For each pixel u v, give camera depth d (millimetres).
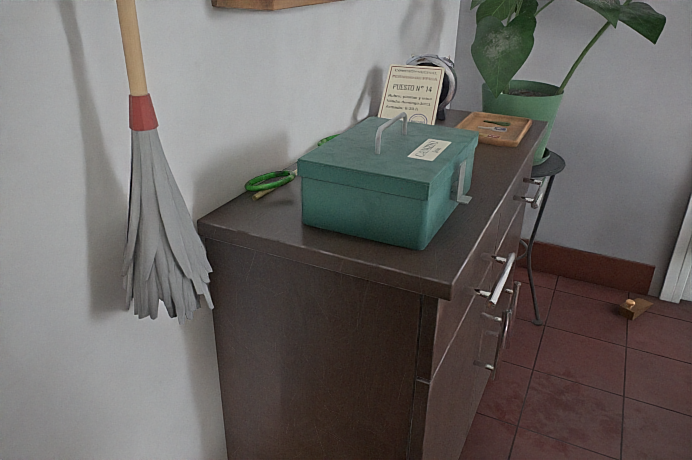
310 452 777
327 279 642
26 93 467
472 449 1130
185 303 562
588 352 1413
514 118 1093
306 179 643
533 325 1512
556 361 1380
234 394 801
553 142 1608
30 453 547
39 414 547
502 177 827
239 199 738
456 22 1580
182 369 744
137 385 669
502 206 762
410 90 1044
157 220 530
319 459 774
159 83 601
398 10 1171
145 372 677
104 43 527
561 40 1496
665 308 1596
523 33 1155
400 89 1049
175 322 710
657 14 1125
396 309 615
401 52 1237
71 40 495
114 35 535
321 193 641
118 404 646
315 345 691
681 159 1483
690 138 1455
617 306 1601
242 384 784
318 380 714
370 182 606
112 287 600
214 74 680
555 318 1543
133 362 654
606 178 1583
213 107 691
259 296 701
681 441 1158
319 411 736
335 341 674
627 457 1118
